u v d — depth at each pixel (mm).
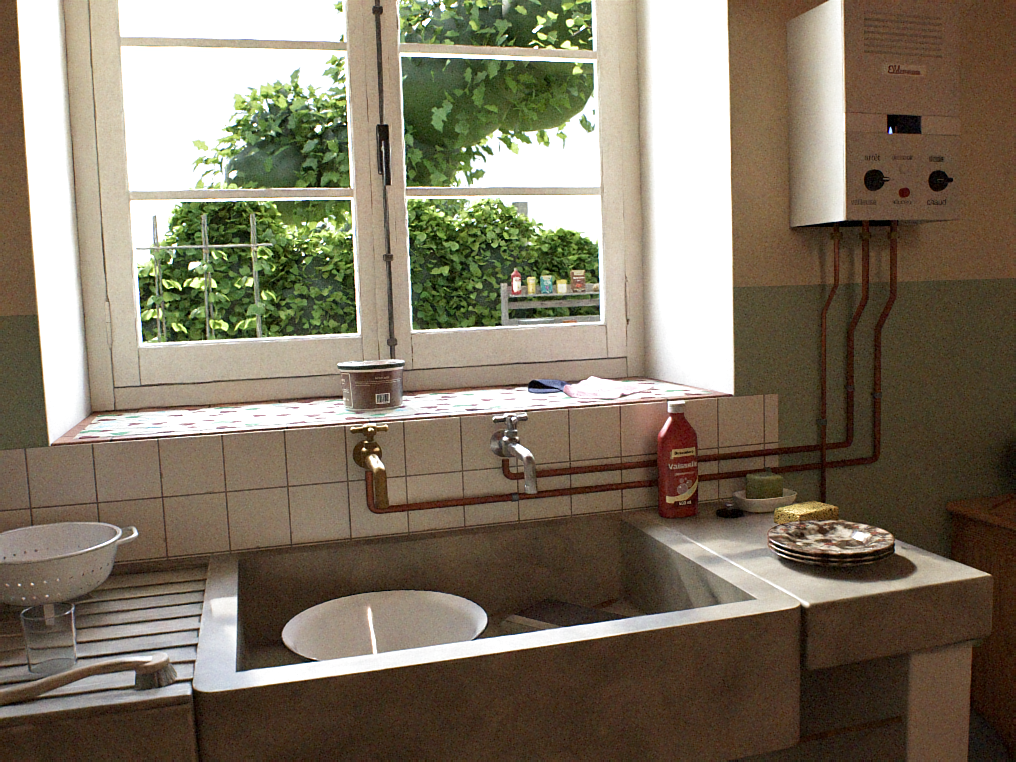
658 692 1216
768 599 1299
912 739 1393
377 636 1544
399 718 1120
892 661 1421
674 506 1761
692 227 2022
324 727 1095
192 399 2019
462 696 1140
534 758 1175
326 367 2080
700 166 1968
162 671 1104
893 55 1711
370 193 2072
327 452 1666
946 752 1415
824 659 1285
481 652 1148
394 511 1692
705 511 1815
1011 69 2019
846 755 1549
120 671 1147
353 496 1686
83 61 1895
